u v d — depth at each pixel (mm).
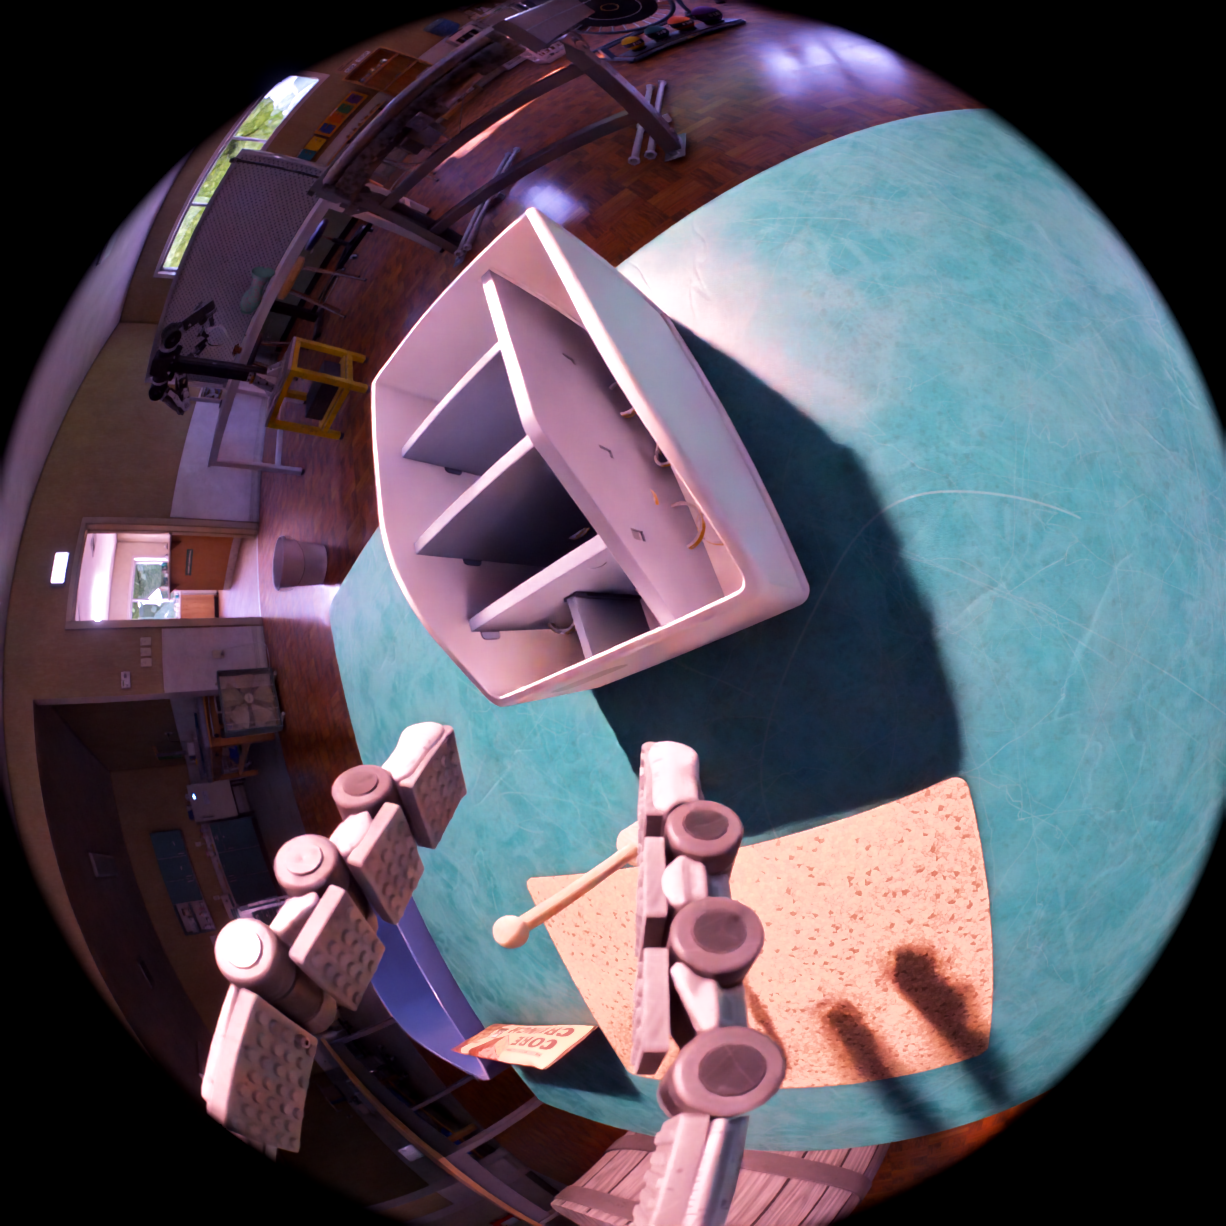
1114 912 66
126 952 1153
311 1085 2604
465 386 156
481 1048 251
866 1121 115
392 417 184
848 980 149
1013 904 109
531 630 211
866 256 139
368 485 1703
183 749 3916
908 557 148
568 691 202
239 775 3691
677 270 199
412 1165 1402
